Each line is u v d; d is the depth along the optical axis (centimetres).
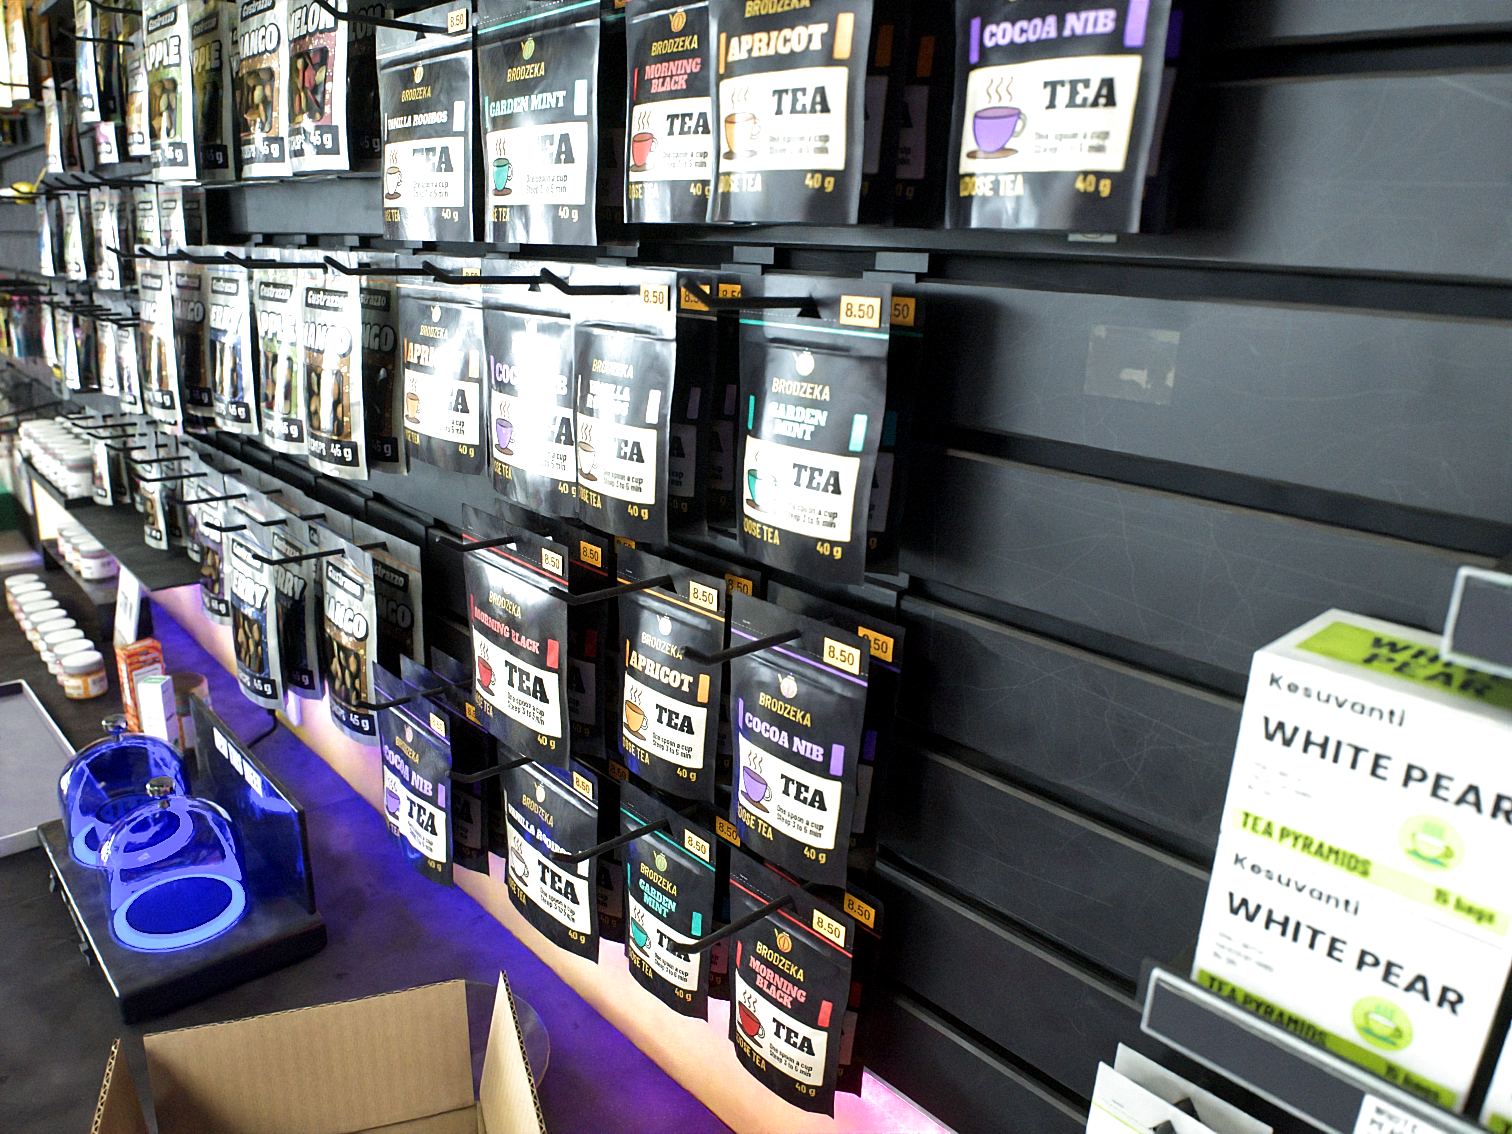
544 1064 76.2
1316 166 34.9
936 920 53.8
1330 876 30.8
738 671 53.0
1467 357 32.6
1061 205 35.7
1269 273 38.2
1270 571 38.5
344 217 91.2
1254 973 33.0
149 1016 81.0
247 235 114.1
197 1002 83.8
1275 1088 31.2
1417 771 28.5
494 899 96.8
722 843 62.2
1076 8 34.5
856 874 57.2
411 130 66.6
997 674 48.4
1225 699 40.8
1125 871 45.1
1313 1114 30.4
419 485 88.9
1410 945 29.4
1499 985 27.7
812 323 45.8
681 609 56.6
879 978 60.0
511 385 63.4
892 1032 57.6
